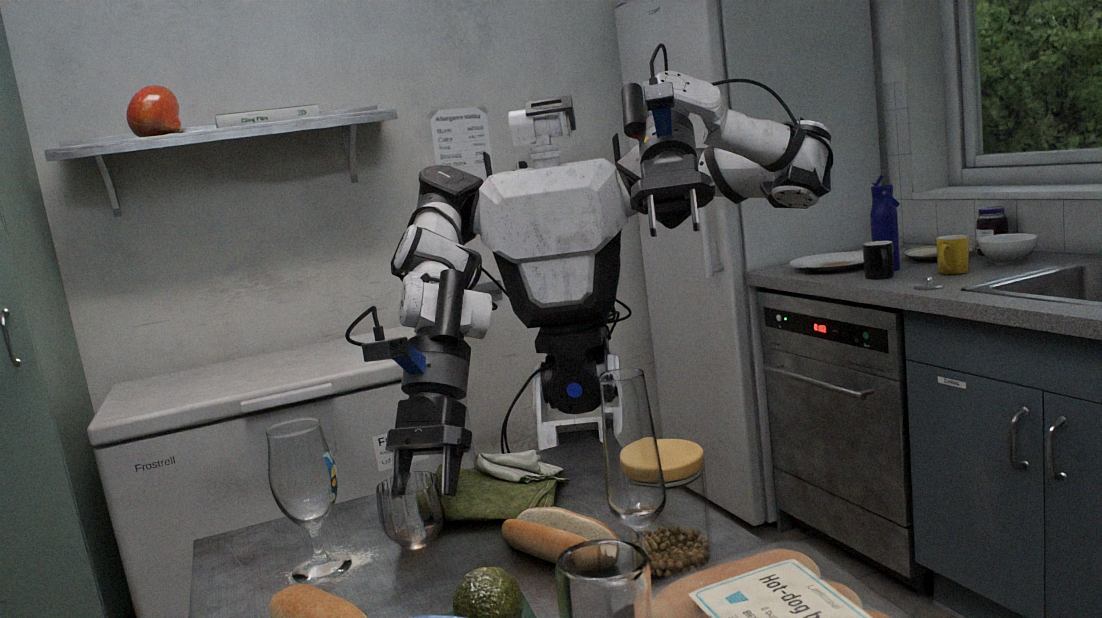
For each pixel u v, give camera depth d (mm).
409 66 2901
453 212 1546
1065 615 1830
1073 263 2124
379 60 2862
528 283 1569
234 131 2448
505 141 3061
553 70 3093
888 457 2253
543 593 892
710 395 2932
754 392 2774
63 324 2482
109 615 2279
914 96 2715
